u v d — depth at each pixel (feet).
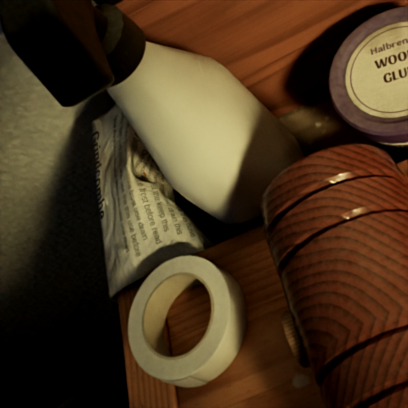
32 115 1.783
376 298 0.947
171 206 1.459
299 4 1.432
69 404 1.885
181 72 1.180
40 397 3.314
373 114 1.286
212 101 1.217
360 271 0.969
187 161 1.202
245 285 1.311
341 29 1.478
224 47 1.482
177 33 1.452
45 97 1.740
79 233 2.275
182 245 1.400
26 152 1.897
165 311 1.358
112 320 2.857
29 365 3.023
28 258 2.338
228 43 1.477
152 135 1.179
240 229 1.369
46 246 2.301
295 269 1.036
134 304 1.328
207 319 1.317
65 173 2.000
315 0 1.429
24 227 2.183
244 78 1.537
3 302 2.536
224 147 1.213
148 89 1.136
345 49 1.370
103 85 0.979
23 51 0.951
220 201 1.269
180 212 1.457
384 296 0.945
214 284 1.268
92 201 2.147
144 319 1.305
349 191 1.041
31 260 2.352
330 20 1.462
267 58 1.509
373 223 1.009
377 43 1.349
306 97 1.584
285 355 1.221
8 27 0.947
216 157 1.207
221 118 1.219
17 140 1.852
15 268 2.369
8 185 1.996
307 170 1.080
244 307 1.281
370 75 1.325
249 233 1.354
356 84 1.330
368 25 1.370
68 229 2.244
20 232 2.202
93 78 0.971
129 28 1.079
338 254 0.993
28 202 2.079
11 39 0.947
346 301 0.960
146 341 1.282
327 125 1.559
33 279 2.449
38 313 2.664
